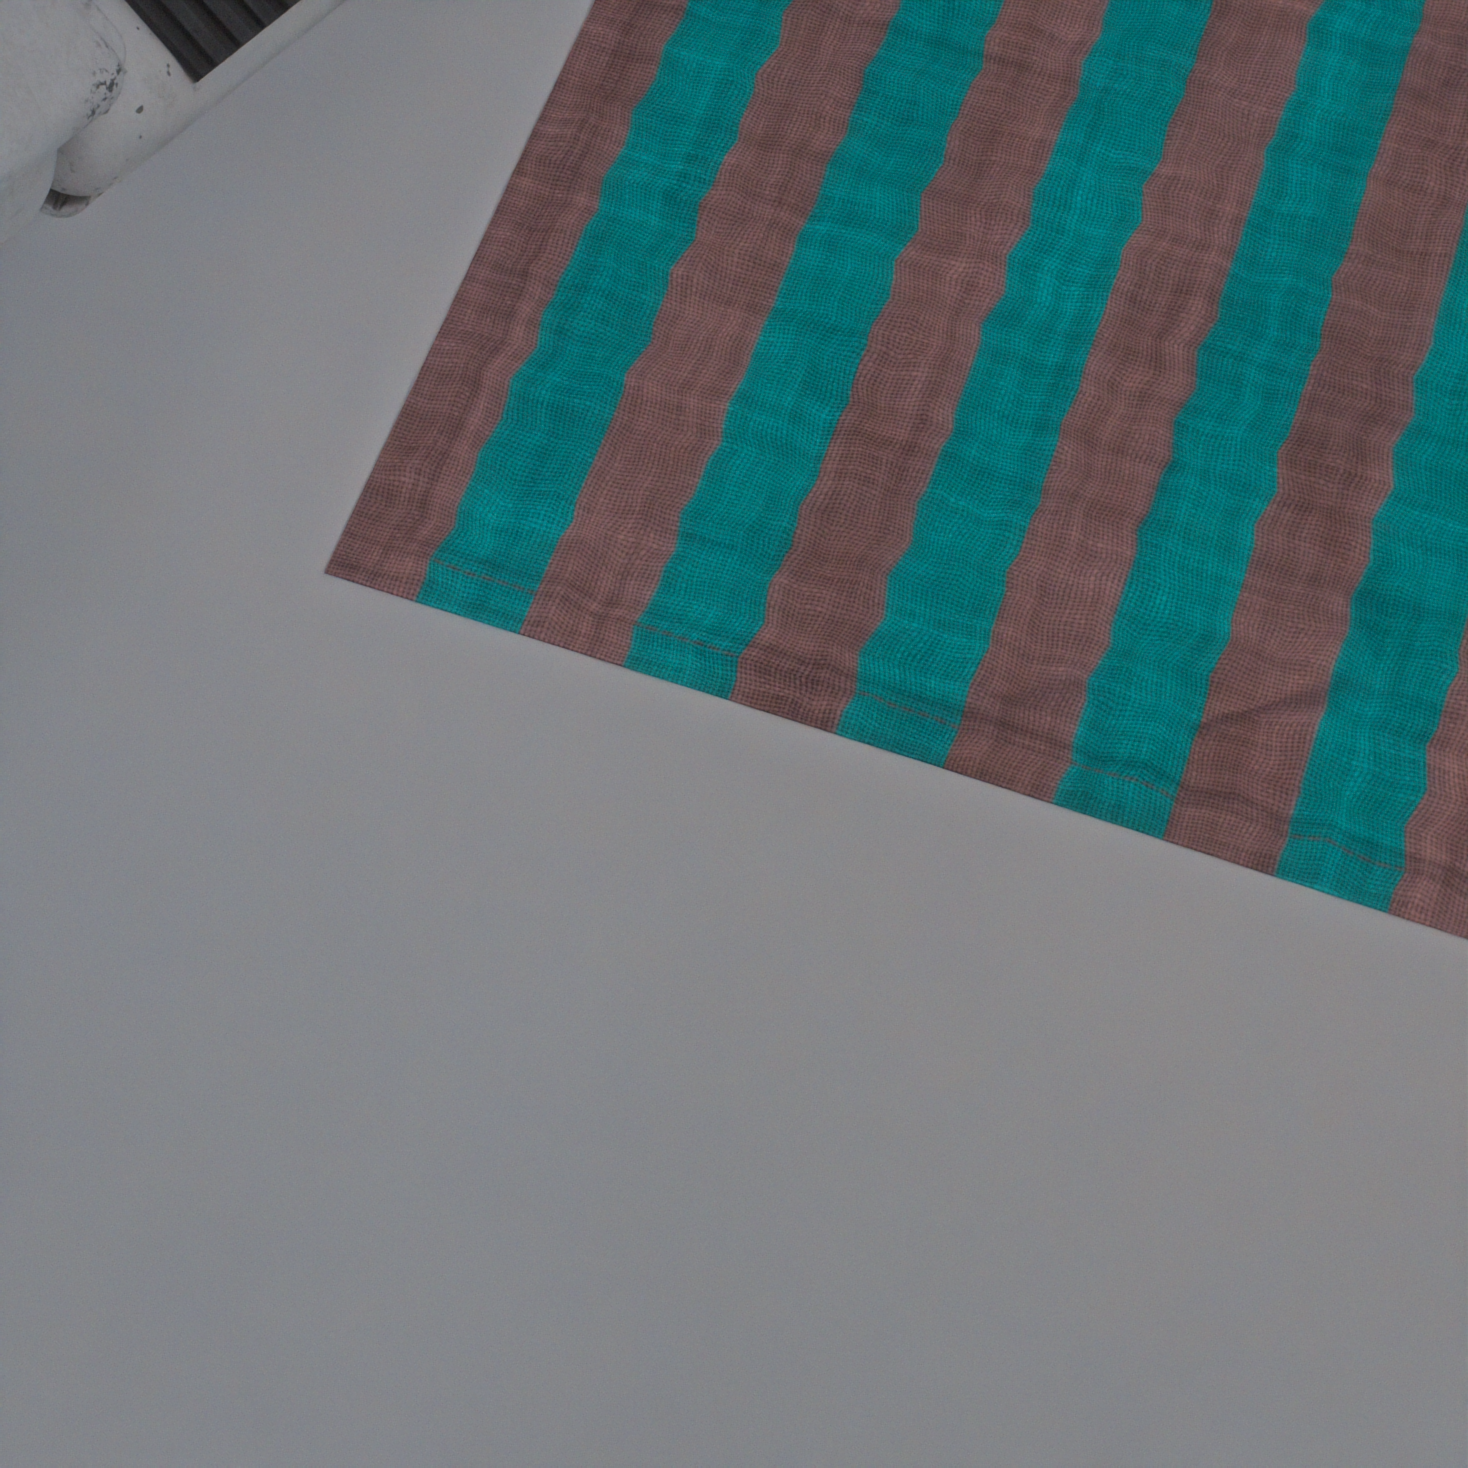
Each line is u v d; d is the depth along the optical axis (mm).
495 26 688
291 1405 532
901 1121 559
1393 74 683
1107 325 648
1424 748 598
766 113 676
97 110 528
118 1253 545
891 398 638
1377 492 628
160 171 667
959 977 574
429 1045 565
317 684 603
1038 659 607
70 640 607
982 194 665
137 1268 543
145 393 637
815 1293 543
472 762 595
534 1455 528
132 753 595
